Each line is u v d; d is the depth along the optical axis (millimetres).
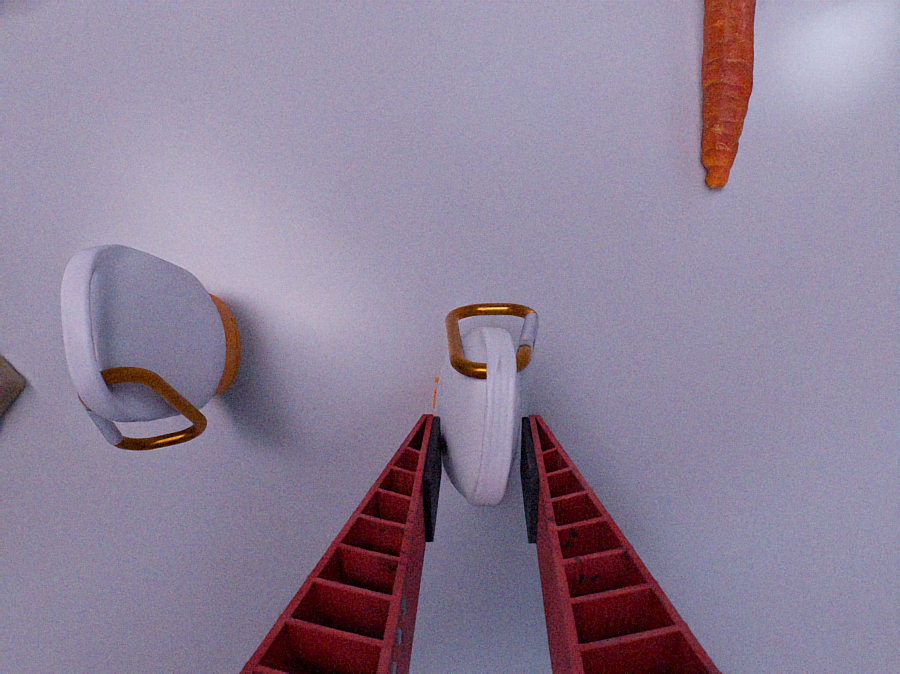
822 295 236
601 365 227
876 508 233
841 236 238
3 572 204
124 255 143
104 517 208
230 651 209
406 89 227
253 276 218
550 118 231
